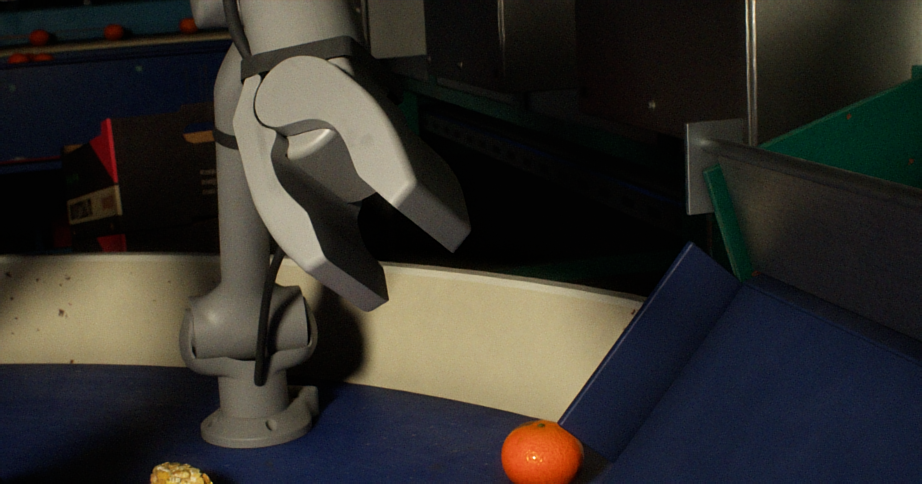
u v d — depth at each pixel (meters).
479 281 1.382
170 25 4.049
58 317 1.600
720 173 0.972
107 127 1.893
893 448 0.747
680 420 0.947
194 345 1.275
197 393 1.451
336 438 1.289
